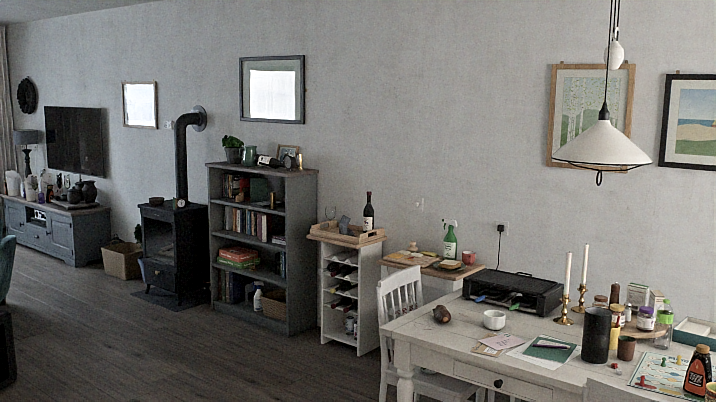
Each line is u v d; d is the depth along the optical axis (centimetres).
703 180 298.1
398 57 399.6
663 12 299.4
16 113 761.0
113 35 602.1
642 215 318.3
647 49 306.4
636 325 259.5
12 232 705.7
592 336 231.2
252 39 481.1
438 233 397.8
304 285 457.5
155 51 561.9
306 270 457.2
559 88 336.0
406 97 399.7
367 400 359.7
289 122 464.6
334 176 446.4
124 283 569.2
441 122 386.0
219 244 500.1
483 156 371.1
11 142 771.2
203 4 512.2
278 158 474.9
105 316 485.1
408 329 267.2
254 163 467.3
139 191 606.8
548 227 351.3
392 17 398.5
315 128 451.9
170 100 556.7
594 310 238.6
